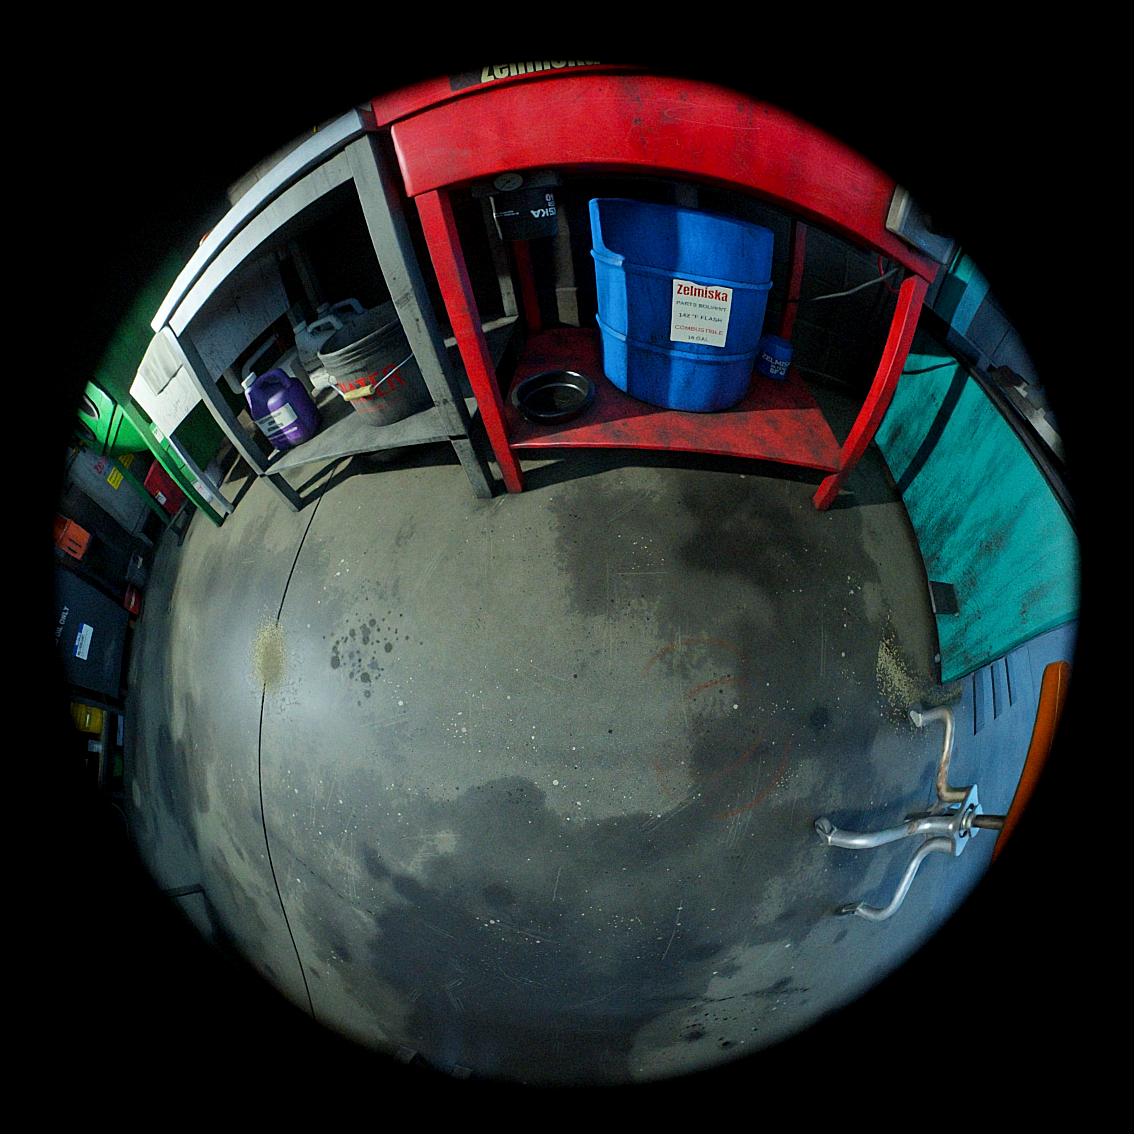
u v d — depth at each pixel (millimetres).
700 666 622
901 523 696
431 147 111
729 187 220
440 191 205
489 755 589
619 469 828
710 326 484
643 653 645
